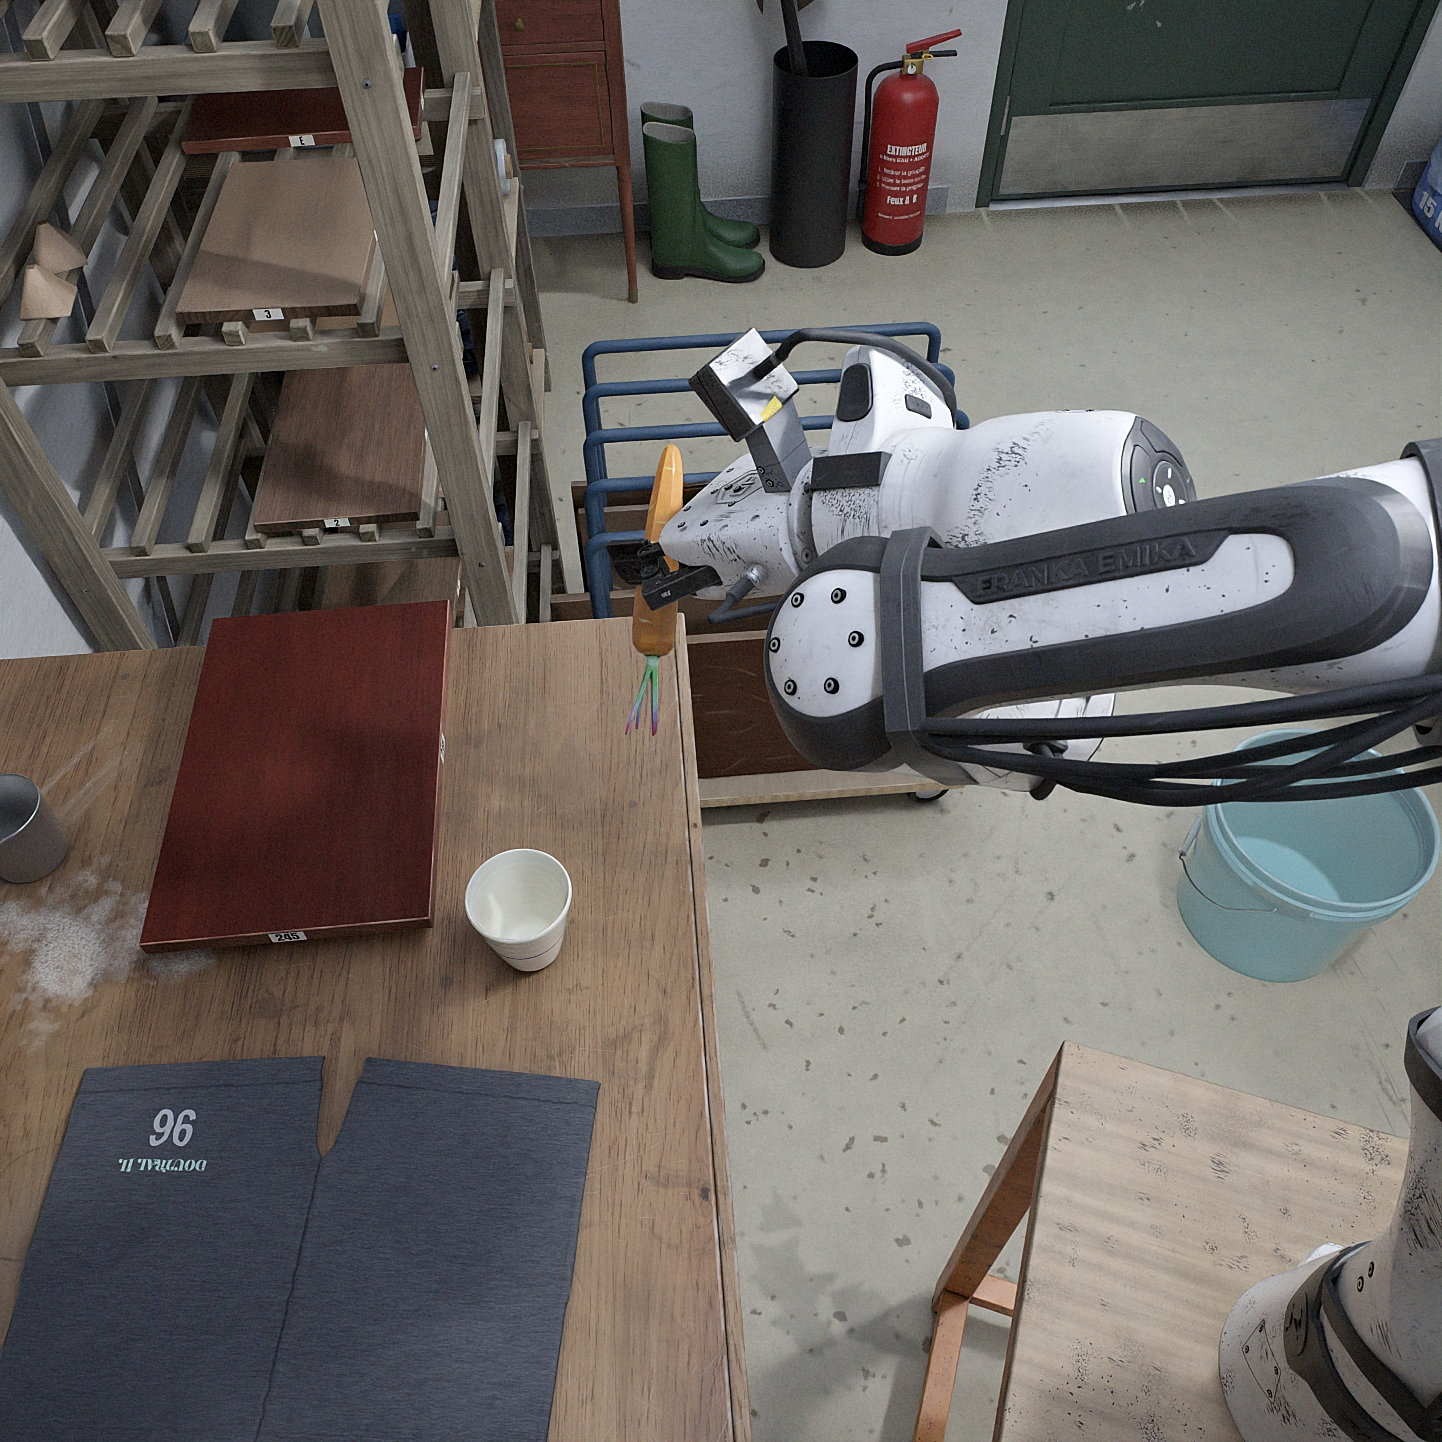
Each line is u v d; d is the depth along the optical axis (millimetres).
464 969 948
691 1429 750
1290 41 3026
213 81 944
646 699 1117
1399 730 384
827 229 3036
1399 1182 881
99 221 1260
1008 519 531
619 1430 751
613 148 2740
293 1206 831
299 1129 864
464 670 1142
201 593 1630
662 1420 754
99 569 1303
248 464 1849
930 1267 1608
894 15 2866
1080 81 3063
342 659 1078
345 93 930
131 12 935
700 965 949
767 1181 1681
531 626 1176
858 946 1905
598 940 963
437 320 1091
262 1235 819
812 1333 1560
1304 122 3182
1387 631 375
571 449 2675
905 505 576
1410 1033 607
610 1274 807
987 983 1862
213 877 939
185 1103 877
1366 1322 647
